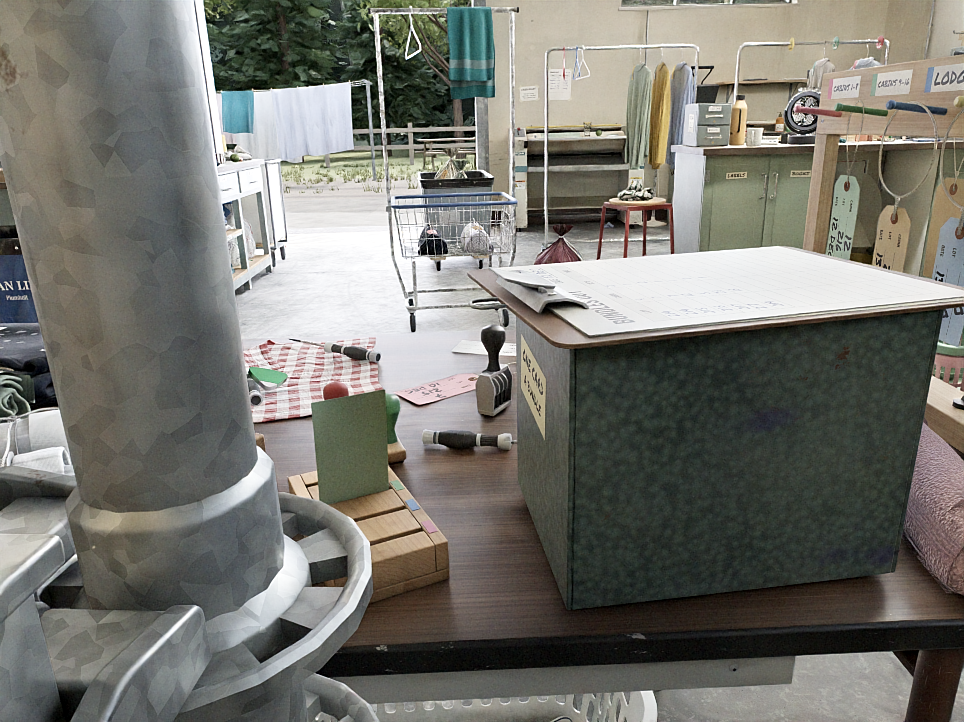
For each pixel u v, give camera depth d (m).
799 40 7.291
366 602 0.226
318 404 0.548
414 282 3.767
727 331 0.418
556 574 0.517
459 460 0.733
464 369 1.005
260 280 5.283
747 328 0.421
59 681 0.161
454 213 4.141
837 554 0.509
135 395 0.183
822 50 7.329
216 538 0.199
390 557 0.513
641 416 0.451
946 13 6.359
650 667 0.501
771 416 0.465
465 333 1.178
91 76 0.159
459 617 0.500
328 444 0.565
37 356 0.973
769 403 0.462
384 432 0.584
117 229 0.170
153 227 0.174
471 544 0.586
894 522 0.507
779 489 0.484
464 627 0.490
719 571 0.499
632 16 7.162
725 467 0.472
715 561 0.496
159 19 0.166
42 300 0.178
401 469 0.717
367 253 6.293
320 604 0.220
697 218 3.875
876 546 0.512
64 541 0.227
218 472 0.201
